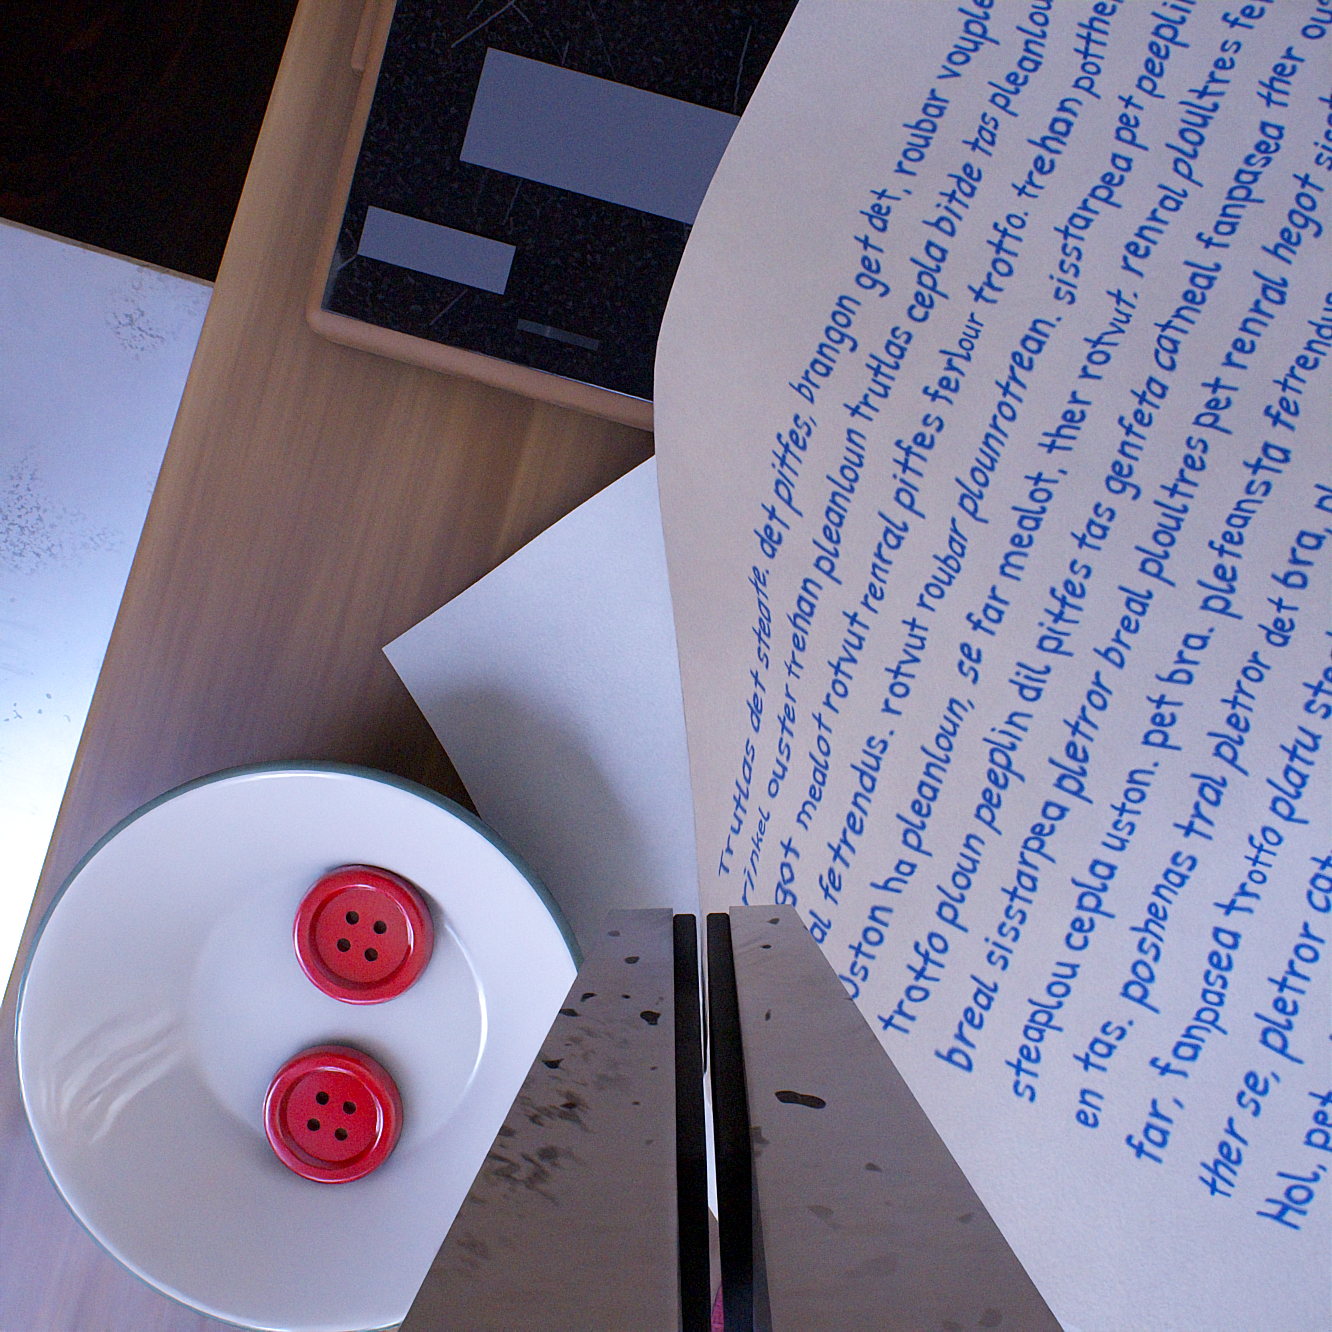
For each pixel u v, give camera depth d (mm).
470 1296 75
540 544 207
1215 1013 164
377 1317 200
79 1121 203
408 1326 73
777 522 161
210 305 215
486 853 194
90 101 1045
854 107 181
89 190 1051
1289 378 175
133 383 352
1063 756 172
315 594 217
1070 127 183
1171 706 171
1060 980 166
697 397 157
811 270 175
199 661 218
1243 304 177
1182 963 166
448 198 200
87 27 1041
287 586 217
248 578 217
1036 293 180
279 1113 212
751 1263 95
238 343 214
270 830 203
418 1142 214
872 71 182
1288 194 178
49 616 358
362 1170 212
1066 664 174
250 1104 215
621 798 207
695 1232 93
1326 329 175
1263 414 175
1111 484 176
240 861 207
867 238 178
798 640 159
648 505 201
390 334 203
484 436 213
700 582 139
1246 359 176
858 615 166
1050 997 165
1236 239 179
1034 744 172
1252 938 165
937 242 180
